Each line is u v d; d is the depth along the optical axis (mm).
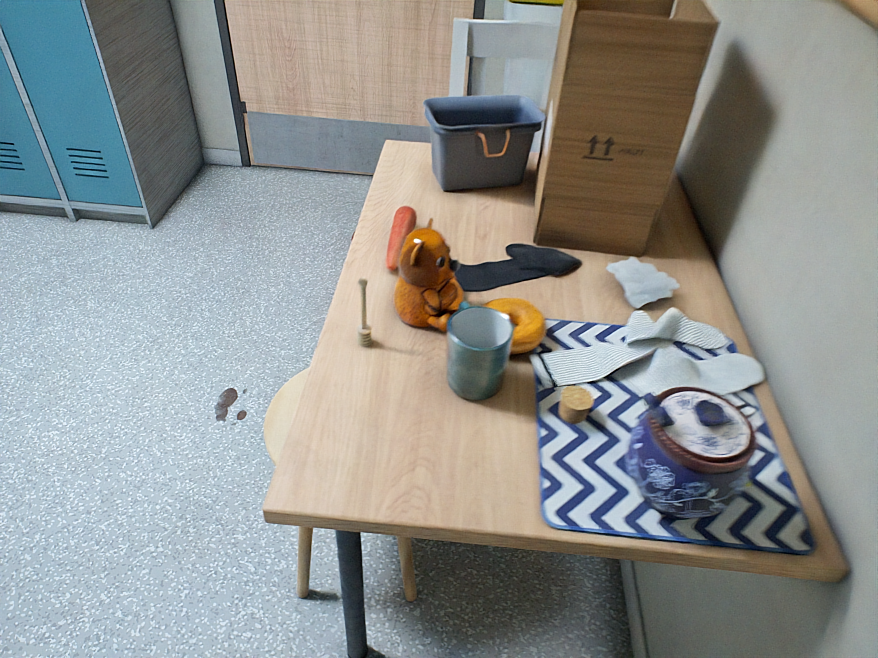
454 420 782
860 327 682
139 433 1667
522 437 767
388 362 853
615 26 848
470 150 1156
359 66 2472
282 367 1874
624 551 670
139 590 1356
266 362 1886
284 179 2721
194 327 1987
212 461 1612
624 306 970
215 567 1402
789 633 766
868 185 692
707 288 1015
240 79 2545
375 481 709
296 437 750
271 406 1170
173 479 1566
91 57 1980
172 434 1670
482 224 1128
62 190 2305
